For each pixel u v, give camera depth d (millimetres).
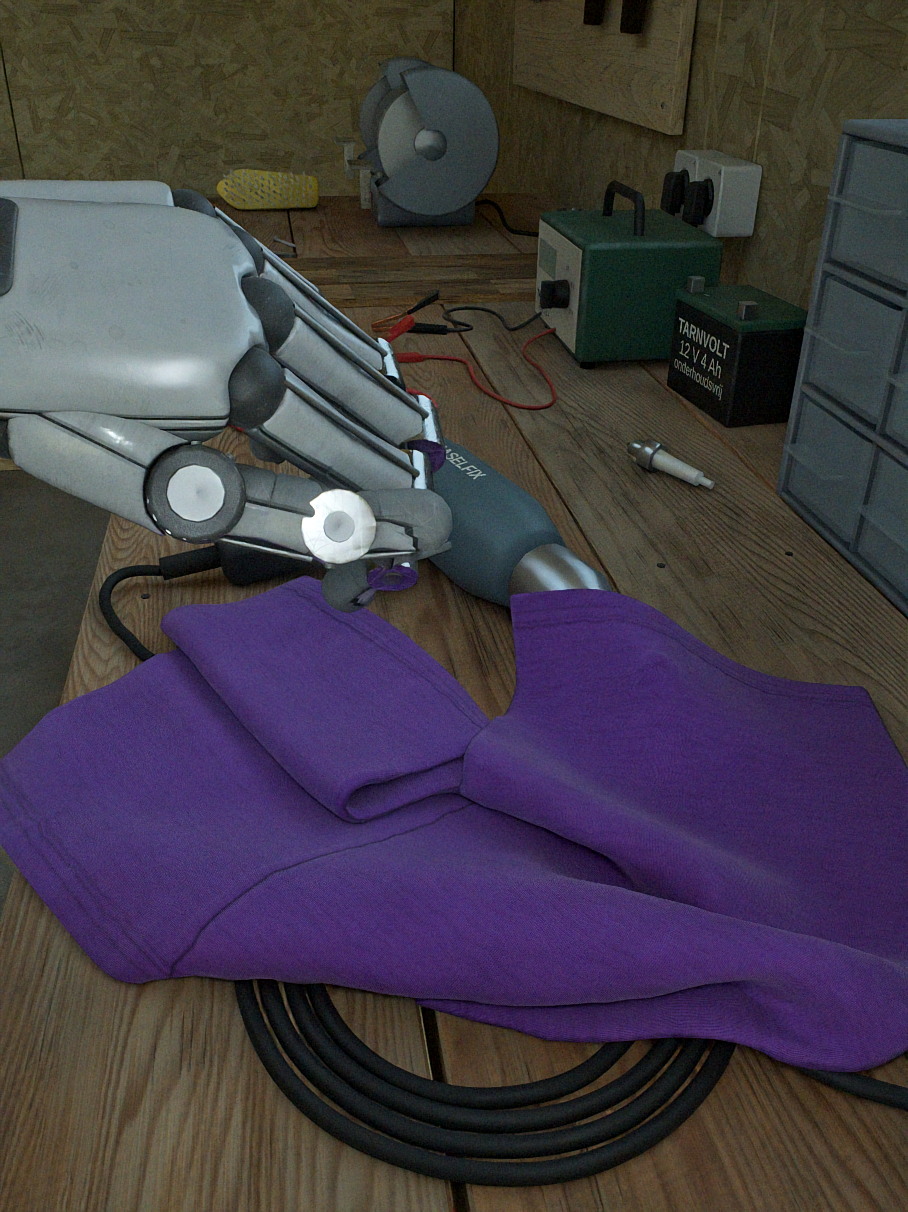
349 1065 331
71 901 390
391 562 307
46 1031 349
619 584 621
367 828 414
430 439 297
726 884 374
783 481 725
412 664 507
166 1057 341
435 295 1060
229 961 352
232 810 430
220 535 248
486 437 827
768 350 823
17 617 2329
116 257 242
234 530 253
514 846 409
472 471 596
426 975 341
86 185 266
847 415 636
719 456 797
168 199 272
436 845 404
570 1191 304
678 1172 309
